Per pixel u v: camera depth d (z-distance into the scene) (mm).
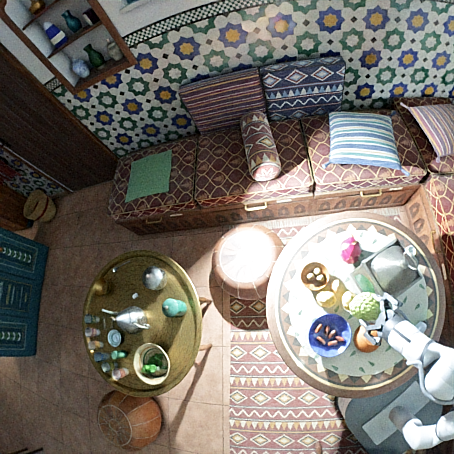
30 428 1559
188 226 1759
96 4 748
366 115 1134
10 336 1610
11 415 1673
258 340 1399
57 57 1038
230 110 1377
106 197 2235
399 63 1017
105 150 1824
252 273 1256
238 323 1472
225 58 1136
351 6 775
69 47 1060
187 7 848
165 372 1004
